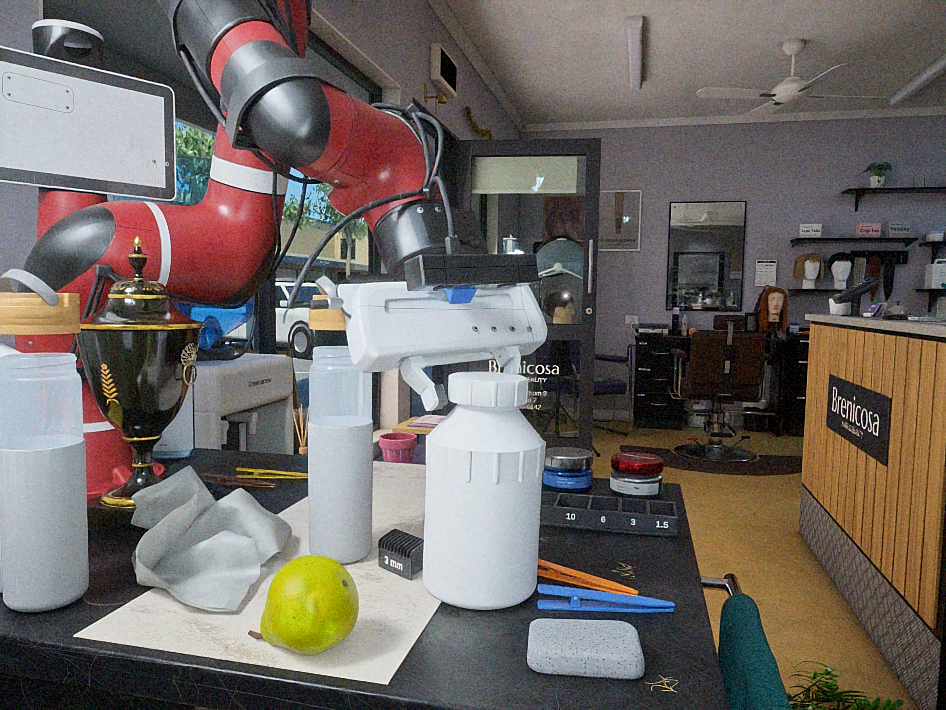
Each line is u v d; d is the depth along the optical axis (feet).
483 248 2.247
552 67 15.707
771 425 19.524
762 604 8.406
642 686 1.572
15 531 1.838
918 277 18.874
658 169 20.229
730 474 14.653
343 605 1.629
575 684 1.575
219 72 2.040
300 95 1.929
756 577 9.225
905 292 18.976
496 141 13.913
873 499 7.591
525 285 2.283
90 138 3.019
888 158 18.823
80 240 2.732
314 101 1.938
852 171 19.051
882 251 18.883
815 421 10.168
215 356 3.018
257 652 1.684
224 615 1.874
